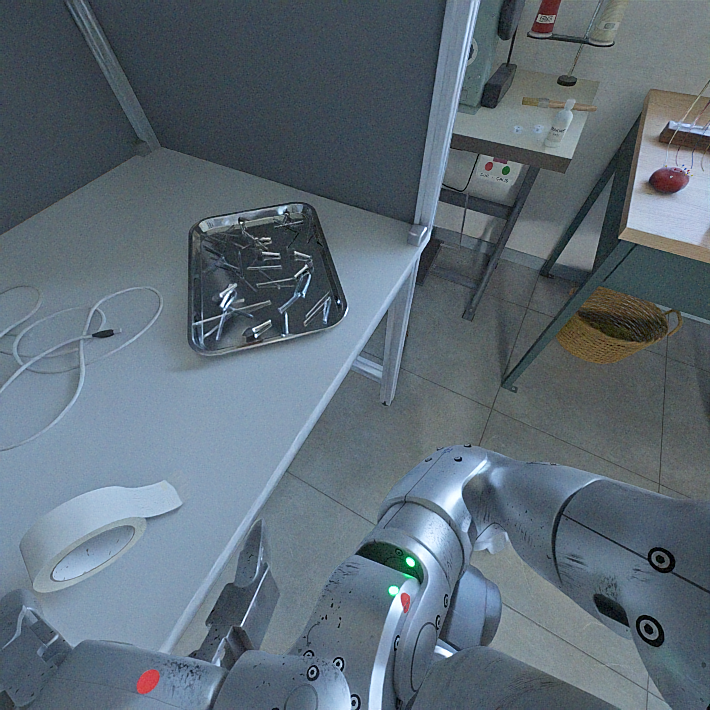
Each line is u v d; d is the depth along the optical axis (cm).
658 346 143.0
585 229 144.6
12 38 57.2
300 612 96.3
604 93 109.7
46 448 41.9
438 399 131.9
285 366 47.7
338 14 44.5
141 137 80.4
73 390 46.4
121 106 75.1
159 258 61.0
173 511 37.6
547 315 153.6
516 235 162.2
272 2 47.1
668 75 100.0
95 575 34.5
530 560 17.9
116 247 62.9
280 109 59.5
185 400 45.1
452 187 159.5
